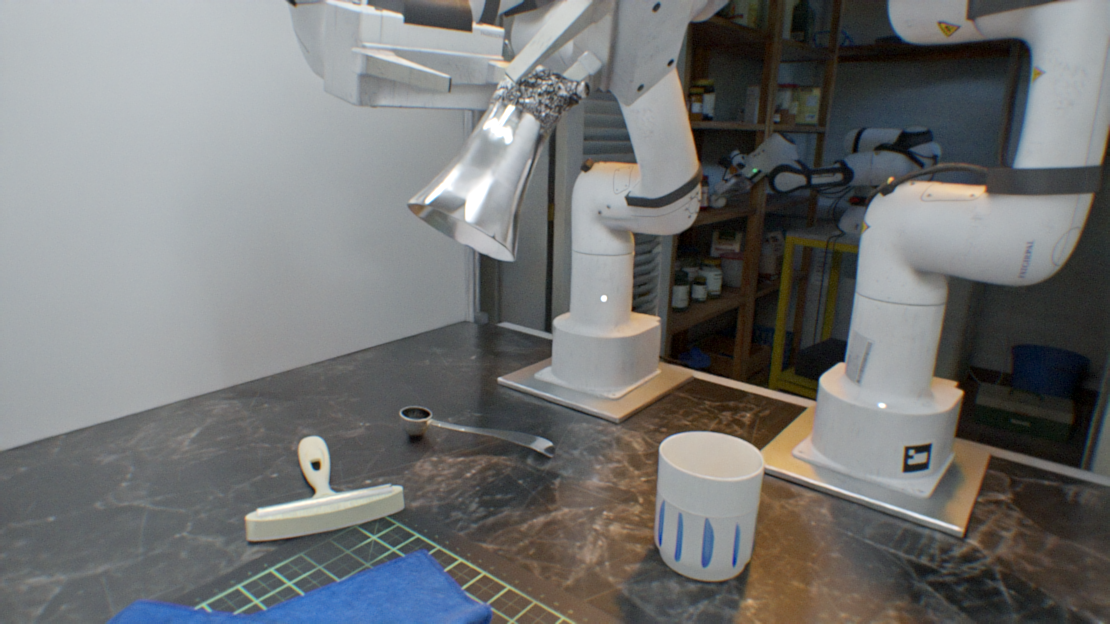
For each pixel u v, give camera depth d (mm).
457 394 863
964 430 2798
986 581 525
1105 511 629
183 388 822
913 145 2147
